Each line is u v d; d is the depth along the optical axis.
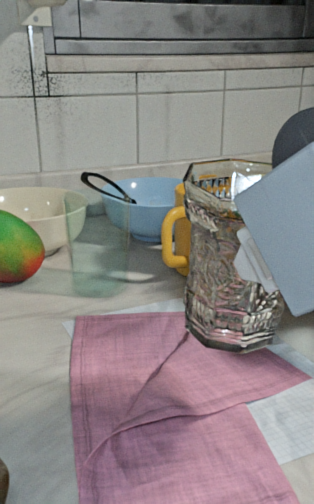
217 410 0.390
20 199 0.746
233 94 0.894
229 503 0.322
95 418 0.391
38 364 0.457
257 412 0.401
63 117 0.788
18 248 0.567
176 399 0.390
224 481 0.337
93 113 0.804
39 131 0.780
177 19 0.889
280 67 0.918
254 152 0.942
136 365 0.453
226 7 0.919
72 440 0.373
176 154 0.885
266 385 0.429
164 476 0.340
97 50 0.837
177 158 0.888
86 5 0.824
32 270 0.591
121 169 0.830
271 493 0.326
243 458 0.353
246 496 0.326
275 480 0.335
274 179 0.236
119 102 0.816
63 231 0.645
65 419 0.392
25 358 0.466
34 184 0.781
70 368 0.449
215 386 0.415
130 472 0.343
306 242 0.234
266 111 0.932
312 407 0.407
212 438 0.371
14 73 0.742
